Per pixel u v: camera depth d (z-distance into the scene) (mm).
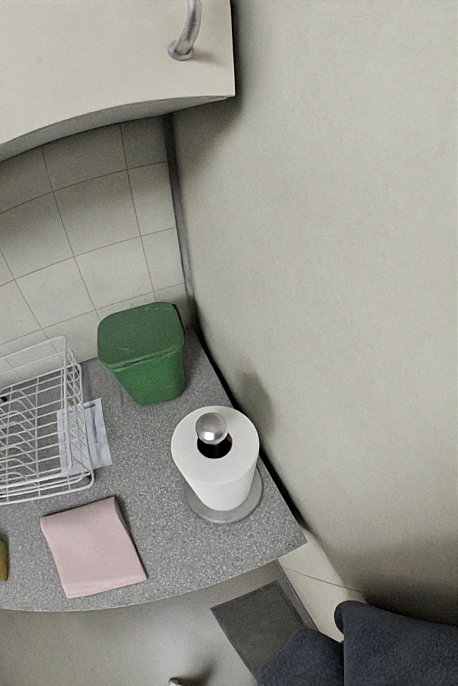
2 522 353
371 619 128
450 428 116
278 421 399
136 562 341
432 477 131
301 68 120
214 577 329
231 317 461
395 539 173
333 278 190
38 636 489
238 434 295
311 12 78
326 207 169
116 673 433
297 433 342
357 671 61
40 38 76
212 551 365
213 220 390
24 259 451
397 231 122
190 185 437
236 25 138
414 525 148
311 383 270
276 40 119
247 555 357
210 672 497
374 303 158
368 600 227
